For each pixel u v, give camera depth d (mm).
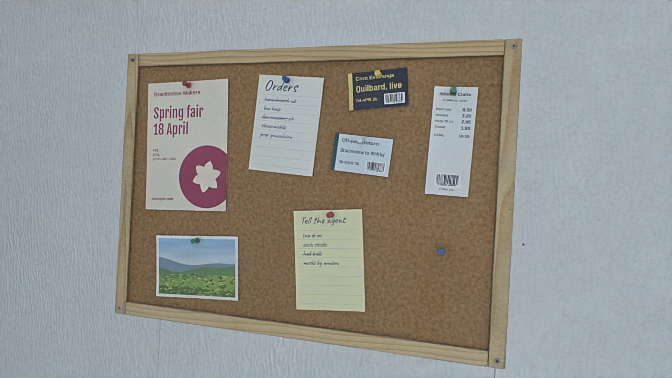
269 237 652
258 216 657
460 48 579
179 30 709
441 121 587
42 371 772
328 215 612
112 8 744
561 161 560
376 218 610
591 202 550
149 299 704
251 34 676
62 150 767
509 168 561
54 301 768
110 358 736
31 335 780
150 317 698
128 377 726
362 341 608
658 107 533
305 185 638
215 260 673
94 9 753
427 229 592
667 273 528
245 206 662
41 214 778
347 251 619
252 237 659
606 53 548
